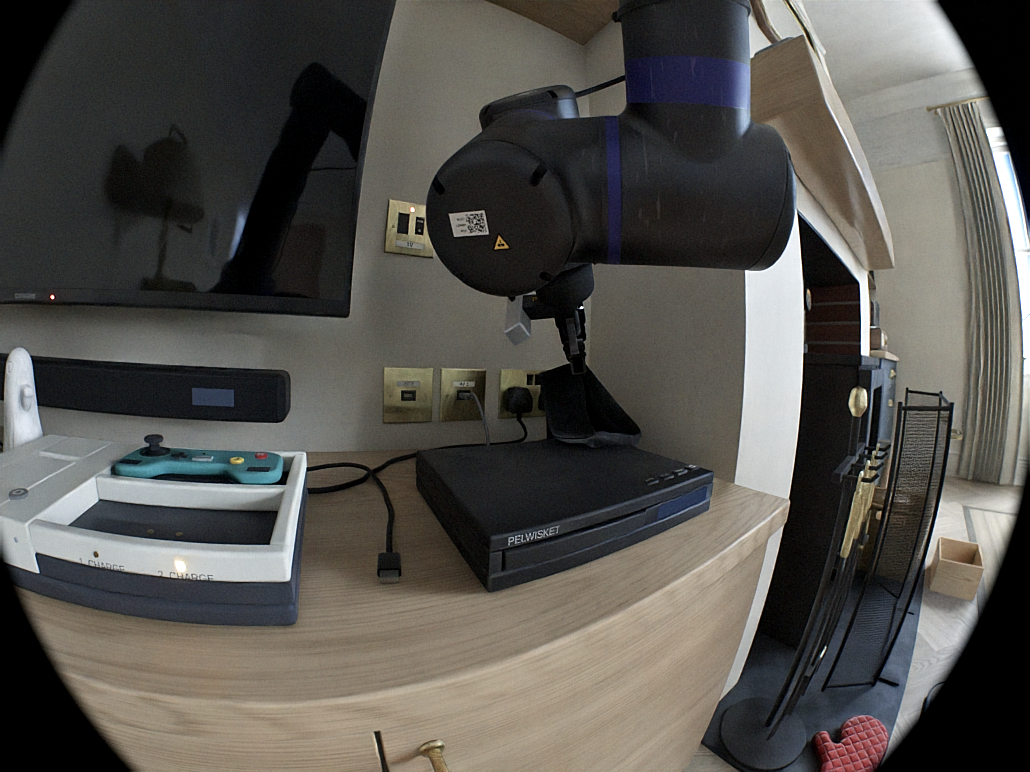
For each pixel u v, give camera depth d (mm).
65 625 72
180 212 307
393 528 307
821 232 688
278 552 157
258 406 396
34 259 198
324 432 530
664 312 590
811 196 658
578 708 214
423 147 596
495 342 667
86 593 92
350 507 337
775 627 685
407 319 592
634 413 644
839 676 431
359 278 554
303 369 515
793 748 332
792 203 169
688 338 543
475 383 643
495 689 157
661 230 203
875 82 1536
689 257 216
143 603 113
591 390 510
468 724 171
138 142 268
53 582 80
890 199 1785
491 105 305
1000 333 936
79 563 94
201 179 317
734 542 273
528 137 208
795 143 493
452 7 609
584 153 200
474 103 639
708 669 317
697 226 195
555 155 203
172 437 411
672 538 295
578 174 202
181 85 287
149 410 324
